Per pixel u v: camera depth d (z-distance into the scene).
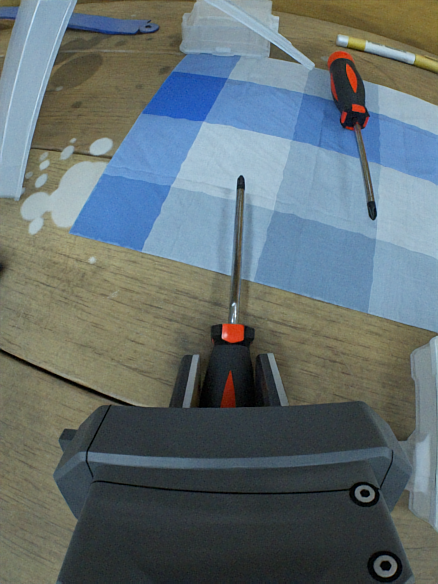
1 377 0.182
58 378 0.187
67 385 0.182
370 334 0.190
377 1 0.299
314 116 0.261
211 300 0.200
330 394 0.177
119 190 0.231
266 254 0.210
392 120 0.261
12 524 0.148
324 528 0.064
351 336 0.190
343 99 0.239
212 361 0.163
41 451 0.166
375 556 0.054
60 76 0.301
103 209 0.225
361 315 0.194
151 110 0.264
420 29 0.309
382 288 0.199
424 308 0.193
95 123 0.264
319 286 0.201
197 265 0.207
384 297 0.197
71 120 0.268
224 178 0.233
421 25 0.303
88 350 0.189
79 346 0.190
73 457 0.087
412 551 0.139
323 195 0.227
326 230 0.216
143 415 0.101
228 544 0.062
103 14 0.366
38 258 0.213
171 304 0.199
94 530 0.064
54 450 0.166
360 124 0.240
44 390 0.180
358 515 0.065
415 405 0.172
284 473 0.081
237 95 0.271
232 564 0.057
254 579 0.052
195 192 0.228
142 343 0.190
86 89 0.287
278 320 0.194
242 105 0.266
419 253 0.208
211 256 0.210
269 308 0.197
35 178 0.242
